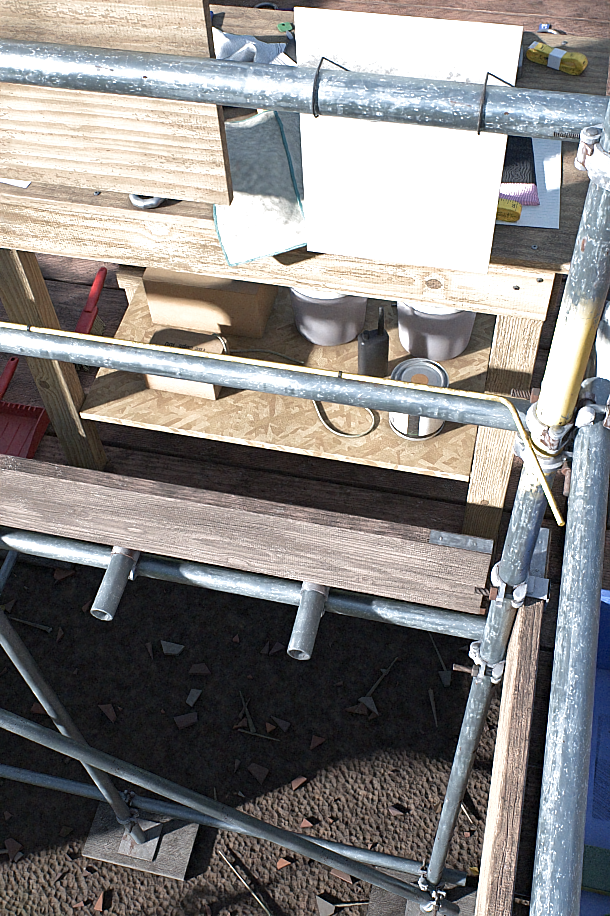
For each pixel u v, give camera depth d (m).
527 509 1.494
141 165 1.263
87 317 2.333
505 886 1.441
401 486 2.086
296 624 1.959
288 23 1.690
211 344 1.948
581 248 1.083
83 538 2.032
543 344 2.301
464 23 1.010
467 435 1.882
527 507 1.490
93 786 3.855
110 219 1.472
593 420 1.318
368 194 1.215
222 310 2.009
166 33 1.100
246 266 1.485
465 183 1.169
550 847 1.006
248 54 1.567
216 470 2.132
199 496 1.822
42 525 2.028
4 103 1.234
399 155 1.159
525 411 1.421
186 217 1.413
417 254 1.275
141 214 1.428
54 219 1.500
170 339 1.961
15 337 1.557
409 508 2.053
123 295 2.459
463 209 1.200
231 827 3.740
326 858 3.271
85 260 2.540
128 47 1.126
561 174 1.429
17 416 2.242
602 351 1.995
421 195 1.198
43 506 1.959
